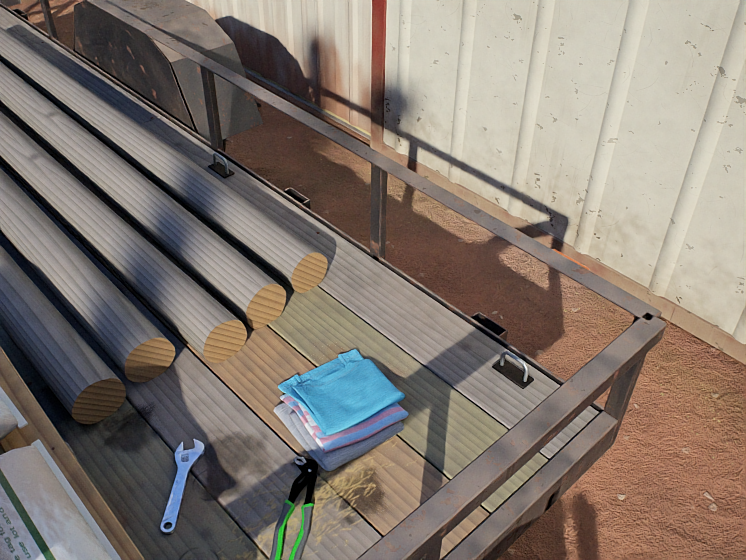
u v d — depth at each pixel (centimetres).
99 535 114.7
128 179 203.8
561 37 229.6
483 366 168.3
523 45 241.7
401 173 172.7
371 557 99.2
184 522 136.7
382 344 173.1
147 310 180.6
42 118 232.1
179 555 131.6
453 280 264.7
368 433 149.5
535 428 116.4
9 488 113.5
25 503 111.9
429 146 297.8
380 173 180.1
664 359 236.4
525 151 260.3
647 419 217.5
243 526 136.4
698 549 185.3
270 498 141.0
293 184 310.5
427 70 279.6
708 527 190.1
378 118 311.8
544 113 247.8
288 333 175.3
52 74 256.0
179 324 166.6
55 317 163.6
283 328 176.6
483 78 260.8
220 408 157.6
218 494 141.4
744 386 227.9
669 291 241.8
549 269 270.3
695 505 195.2
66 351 154.6
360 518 138.1
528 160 262.2
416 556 102.0
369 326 177.6
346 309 182.0
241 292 171.3
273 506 139.7
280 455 148.7
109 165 209.4
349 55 324.1
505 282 264.3
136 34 251.9
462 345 173.3
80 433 151.8
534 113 250.4
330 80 344.1
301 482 142.7
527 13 234.9
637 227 240.2
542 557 183.4
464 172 289.4
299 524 136.9
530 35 237.9
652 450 208.9
